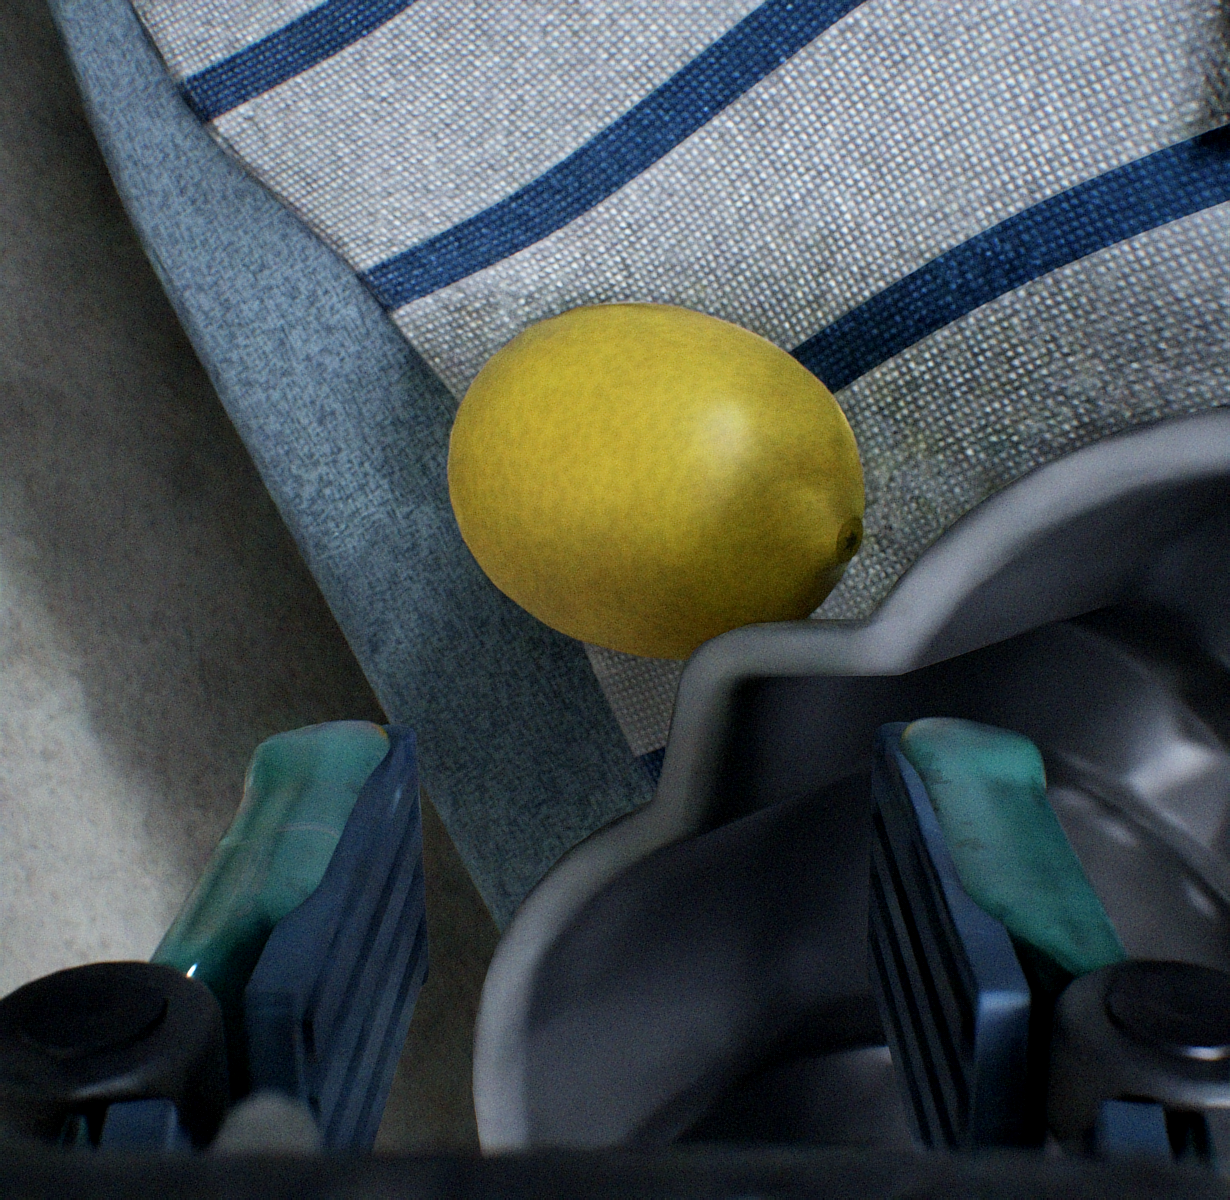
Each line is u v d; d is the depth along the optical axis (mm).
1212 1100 99
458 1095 561
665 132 290
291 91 326
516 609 330
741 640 186
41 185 598
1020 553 171
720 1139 272
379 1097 134
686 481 245
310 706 586
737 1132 274
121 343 594
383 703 355
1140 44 251
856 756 222
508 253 311
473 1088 223
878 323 280
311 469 348
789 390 253
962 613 178
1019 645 247
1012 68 260
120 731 525
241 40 331
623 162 295
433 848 600
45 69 624
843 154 276
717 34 283
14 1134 102
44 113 614
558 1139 228
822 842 263
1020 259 266
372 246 326
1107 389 264
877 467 286
